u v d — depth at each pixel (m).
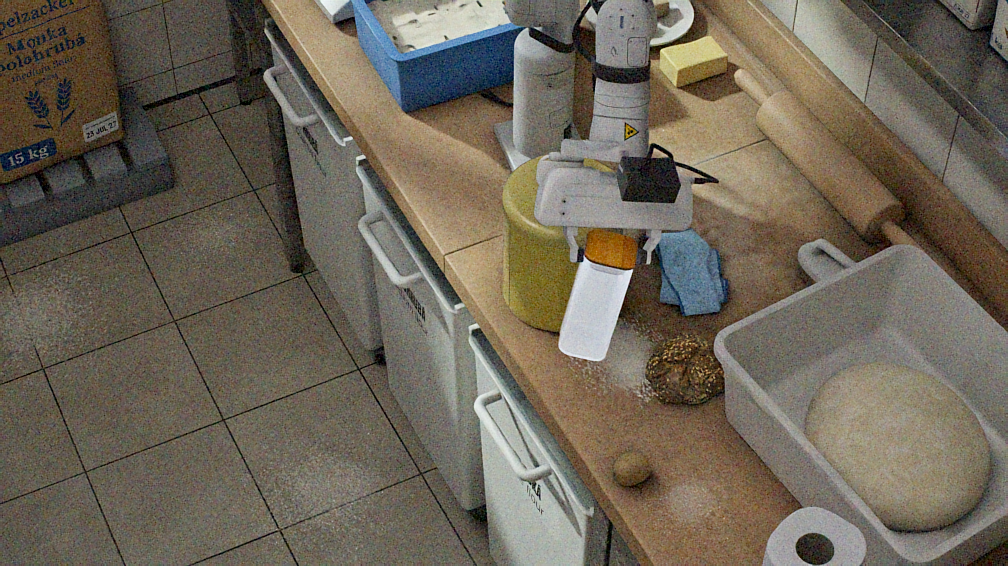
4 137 3.527
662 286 2.360
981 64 1.909
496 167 2.551
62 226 3.686
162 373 3.387
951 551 1.888
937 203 2.401
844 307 2.229
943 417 2.085
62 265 3.601
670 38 2.751
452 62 2.596
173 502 3.160
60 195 3.617
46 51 3.432
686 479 2.140
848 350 2.289
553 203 2.032
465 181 2.529
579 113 2.641
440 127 2.615
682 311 2.331
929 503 2.029
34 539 3.091
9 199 3.591
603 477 2.142
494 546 2.894
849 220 2.430
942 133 2.386
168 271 3.590
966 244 2.367
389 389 3.365
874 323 2.297
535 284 2.255
